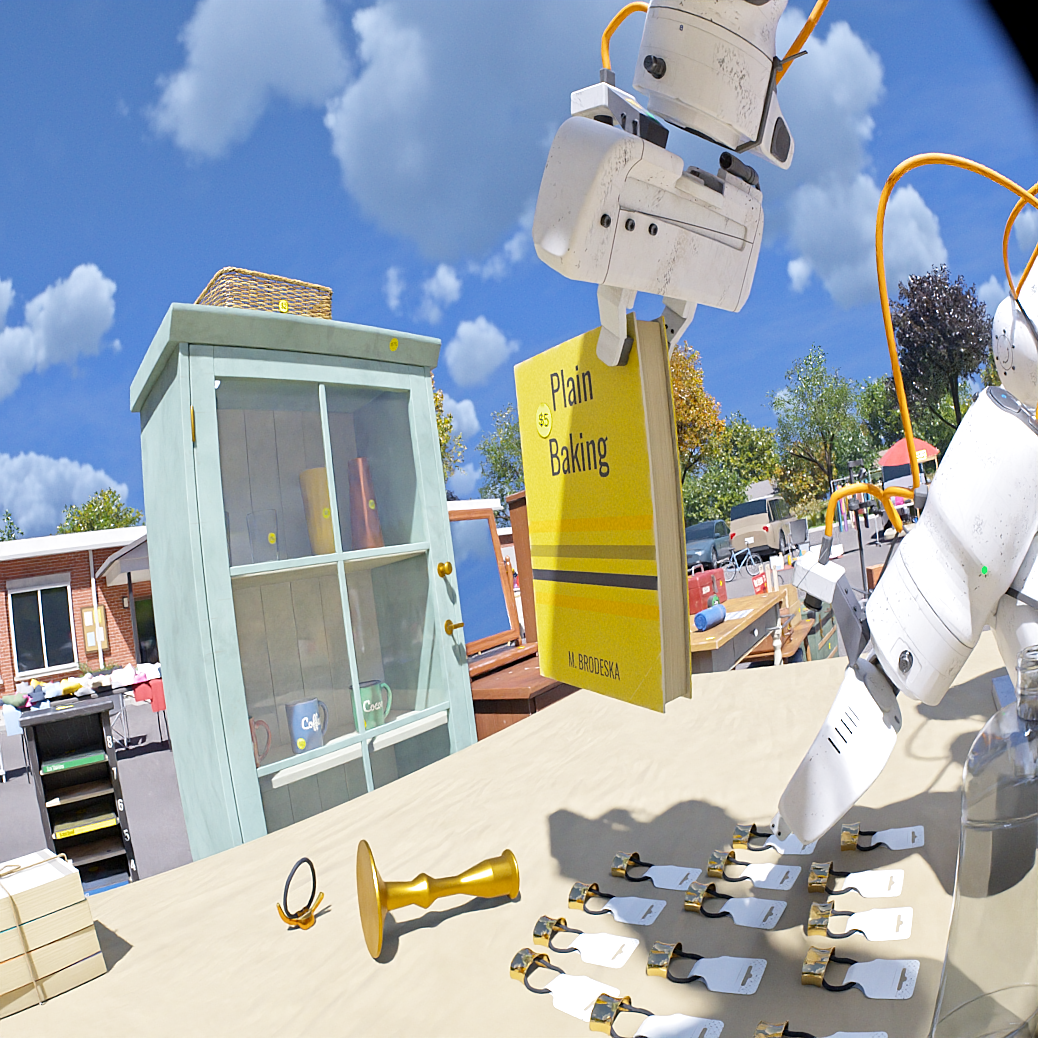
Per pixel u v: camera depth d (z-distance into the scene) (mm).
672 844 575
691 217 325
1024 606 240
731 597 10732
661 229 315
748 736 815
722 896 445
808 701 869
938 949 250
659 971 375
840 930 334
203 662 983
